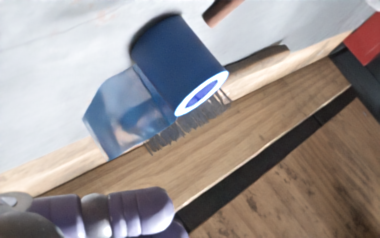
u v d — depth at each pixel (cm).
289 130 78.0
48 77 25.3
